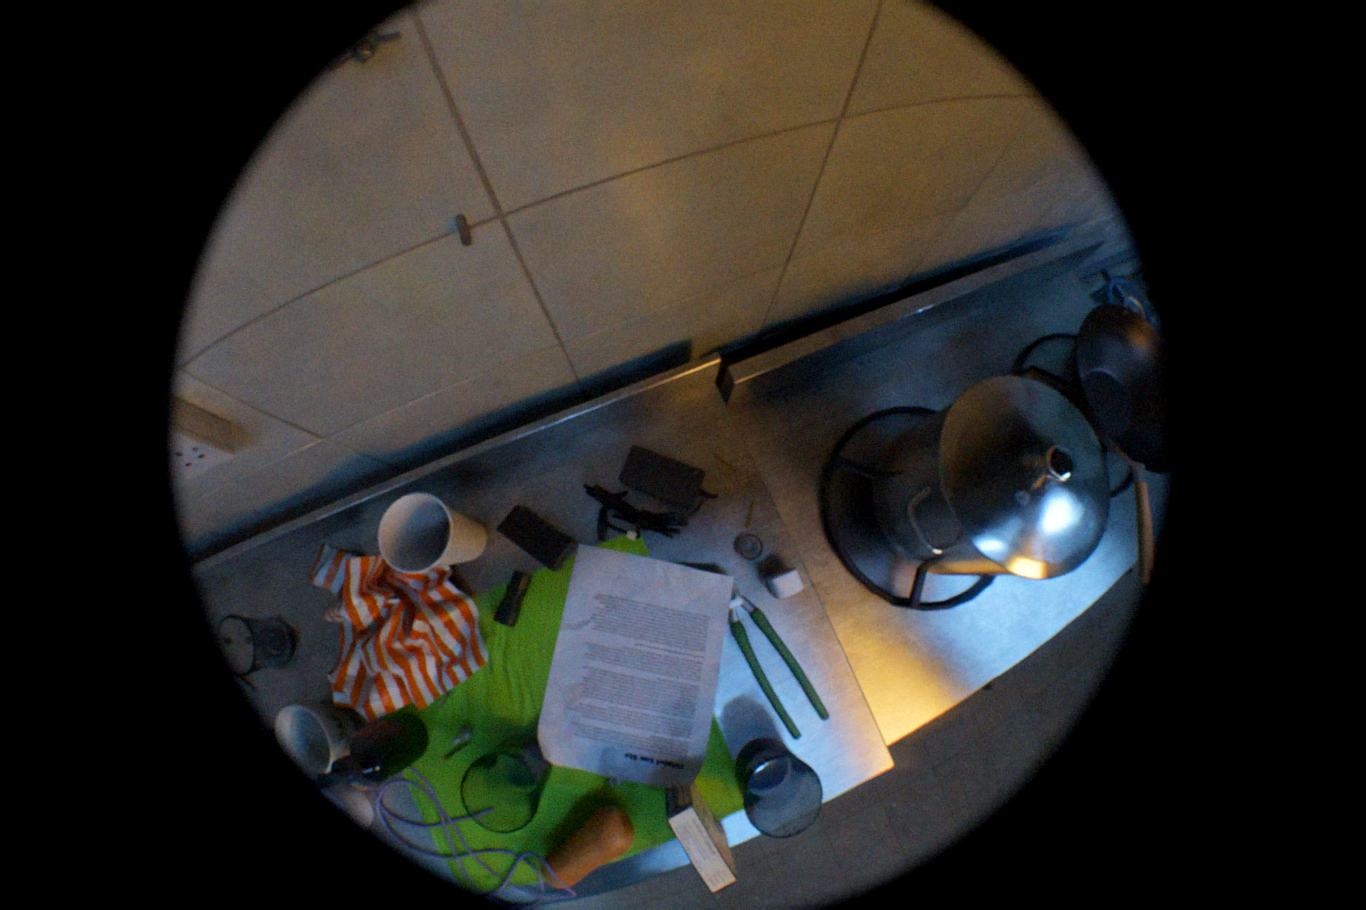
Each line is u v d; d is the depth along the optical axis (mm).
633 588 578
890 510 592
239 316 281
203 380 310
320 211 248
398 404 483
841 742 522
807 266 576
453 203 290
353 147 223
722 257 483
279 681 528
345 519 560
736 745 522
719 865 406
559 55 228
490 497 612
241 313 280
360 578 496
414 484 552
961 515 449
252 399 364
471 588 576
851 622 656
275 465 477
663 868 475
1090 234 753
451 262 338
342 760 381
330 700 525
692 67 266
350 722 510
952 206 569
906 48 299
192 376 300
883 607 662
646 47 243
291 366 354
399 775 500
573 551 592
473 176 278
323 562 576
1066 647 1311
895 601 649
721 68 274
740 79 287
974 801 1166
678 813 423
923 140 416
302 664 538
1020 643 641
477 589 576
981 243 732
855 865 1121
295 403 399
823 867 1124
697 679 544
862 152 404
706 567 587
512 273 378
